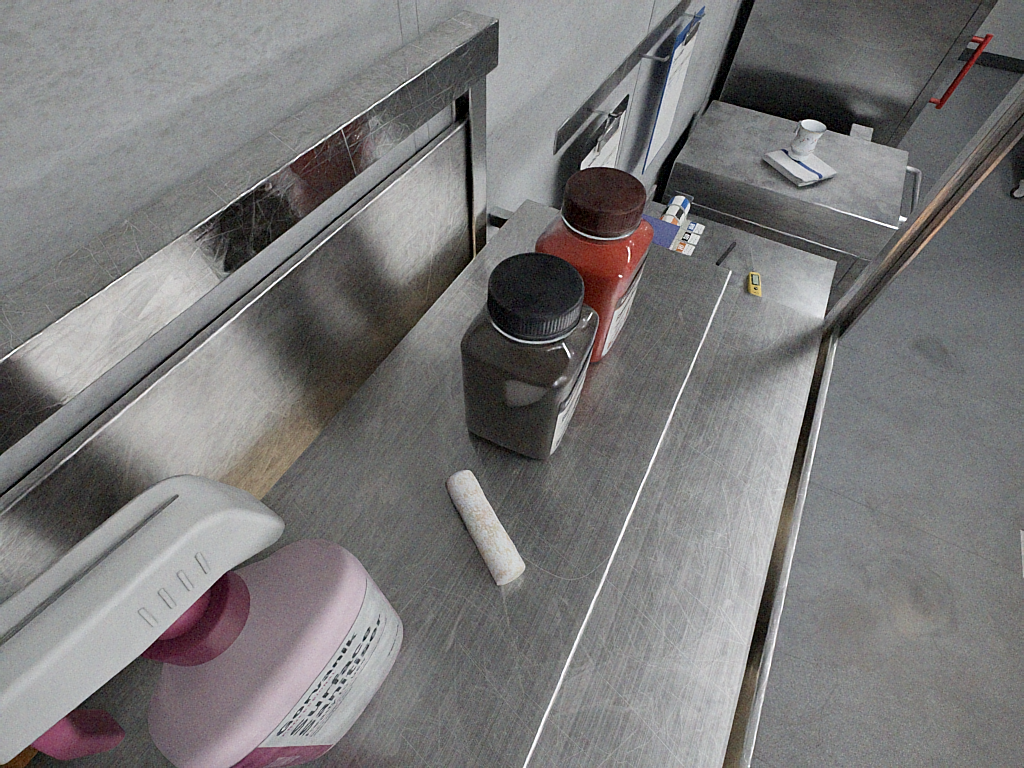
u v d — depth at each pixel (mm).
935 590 1916
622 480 443
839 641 1803
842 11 1796
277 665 205
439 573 393
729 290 618
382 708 341
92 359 256
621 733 355
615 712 362
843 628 1828
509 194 733
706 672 379
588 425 475
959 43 1716
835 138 1861
